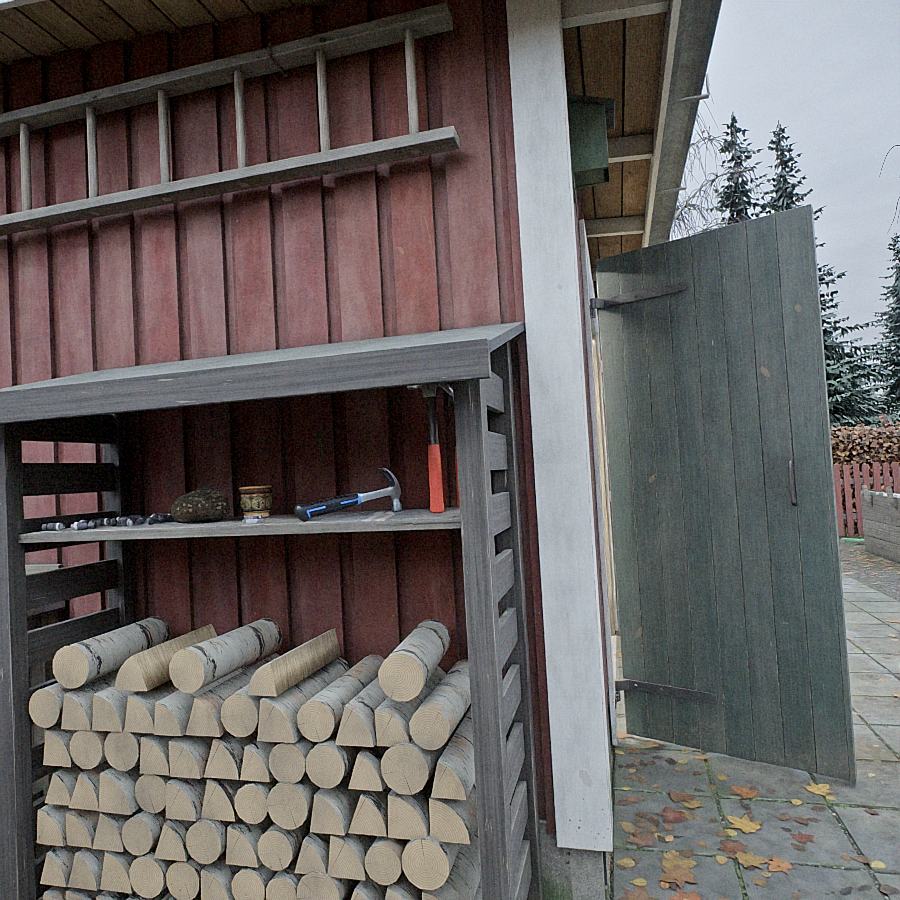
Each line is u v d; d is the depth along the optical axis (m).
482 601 1.288
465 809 1.372
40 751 1.675
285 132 1.921
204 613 1.957
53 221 2.065
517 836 1.471
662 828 2.041
